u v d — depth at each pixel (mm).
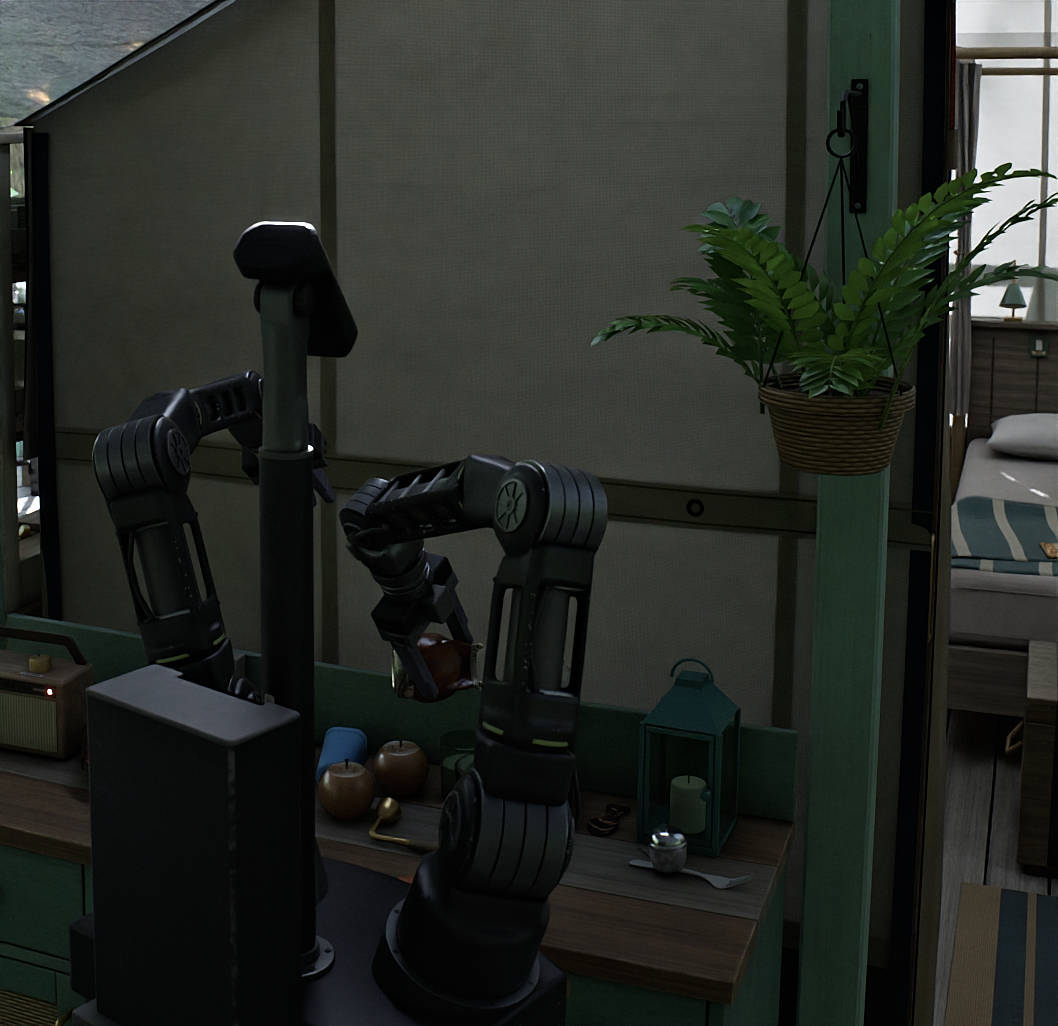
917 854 2418
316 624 2675
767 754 2111
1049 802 3602
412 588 1846
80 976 1608
